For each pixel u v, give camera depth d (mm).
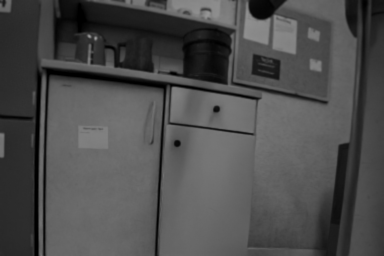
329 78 2044
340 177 1912
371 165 973
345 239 562
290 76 1968
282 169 2083
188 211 1407
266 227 2123
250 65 1887
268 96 1972
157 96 1312
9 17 1089
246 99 1390
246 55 1870
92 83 1236
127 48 1318
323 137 2126
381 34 907
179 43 1774
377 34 914
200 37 1342
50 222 1286
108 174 1315
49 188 1262
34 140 1214
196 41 1351
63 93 1214
